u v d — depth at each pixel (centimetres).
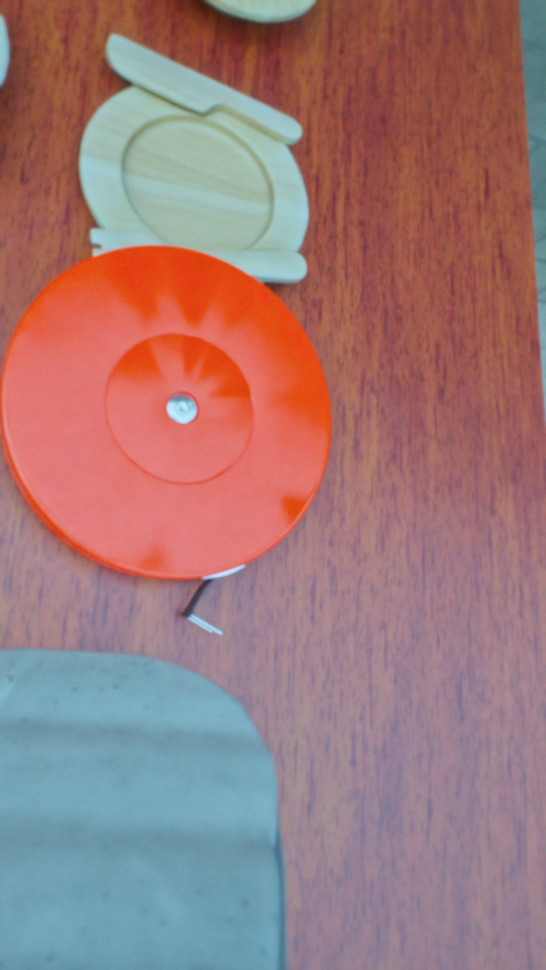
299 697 36.1
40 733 13.4
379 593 39.2
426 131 48.9
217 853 11.3
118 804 12.1
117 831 11.6
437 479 42.5
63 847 11.1
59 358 31.9
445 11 52.6
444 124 49.7
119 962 9.6
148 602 34.3
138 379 33.3
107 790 12.3
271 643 36.2
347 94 46.9
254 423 35.6
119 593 33.9
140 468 32.9
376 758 36.9
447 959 35.8
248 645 35.7
